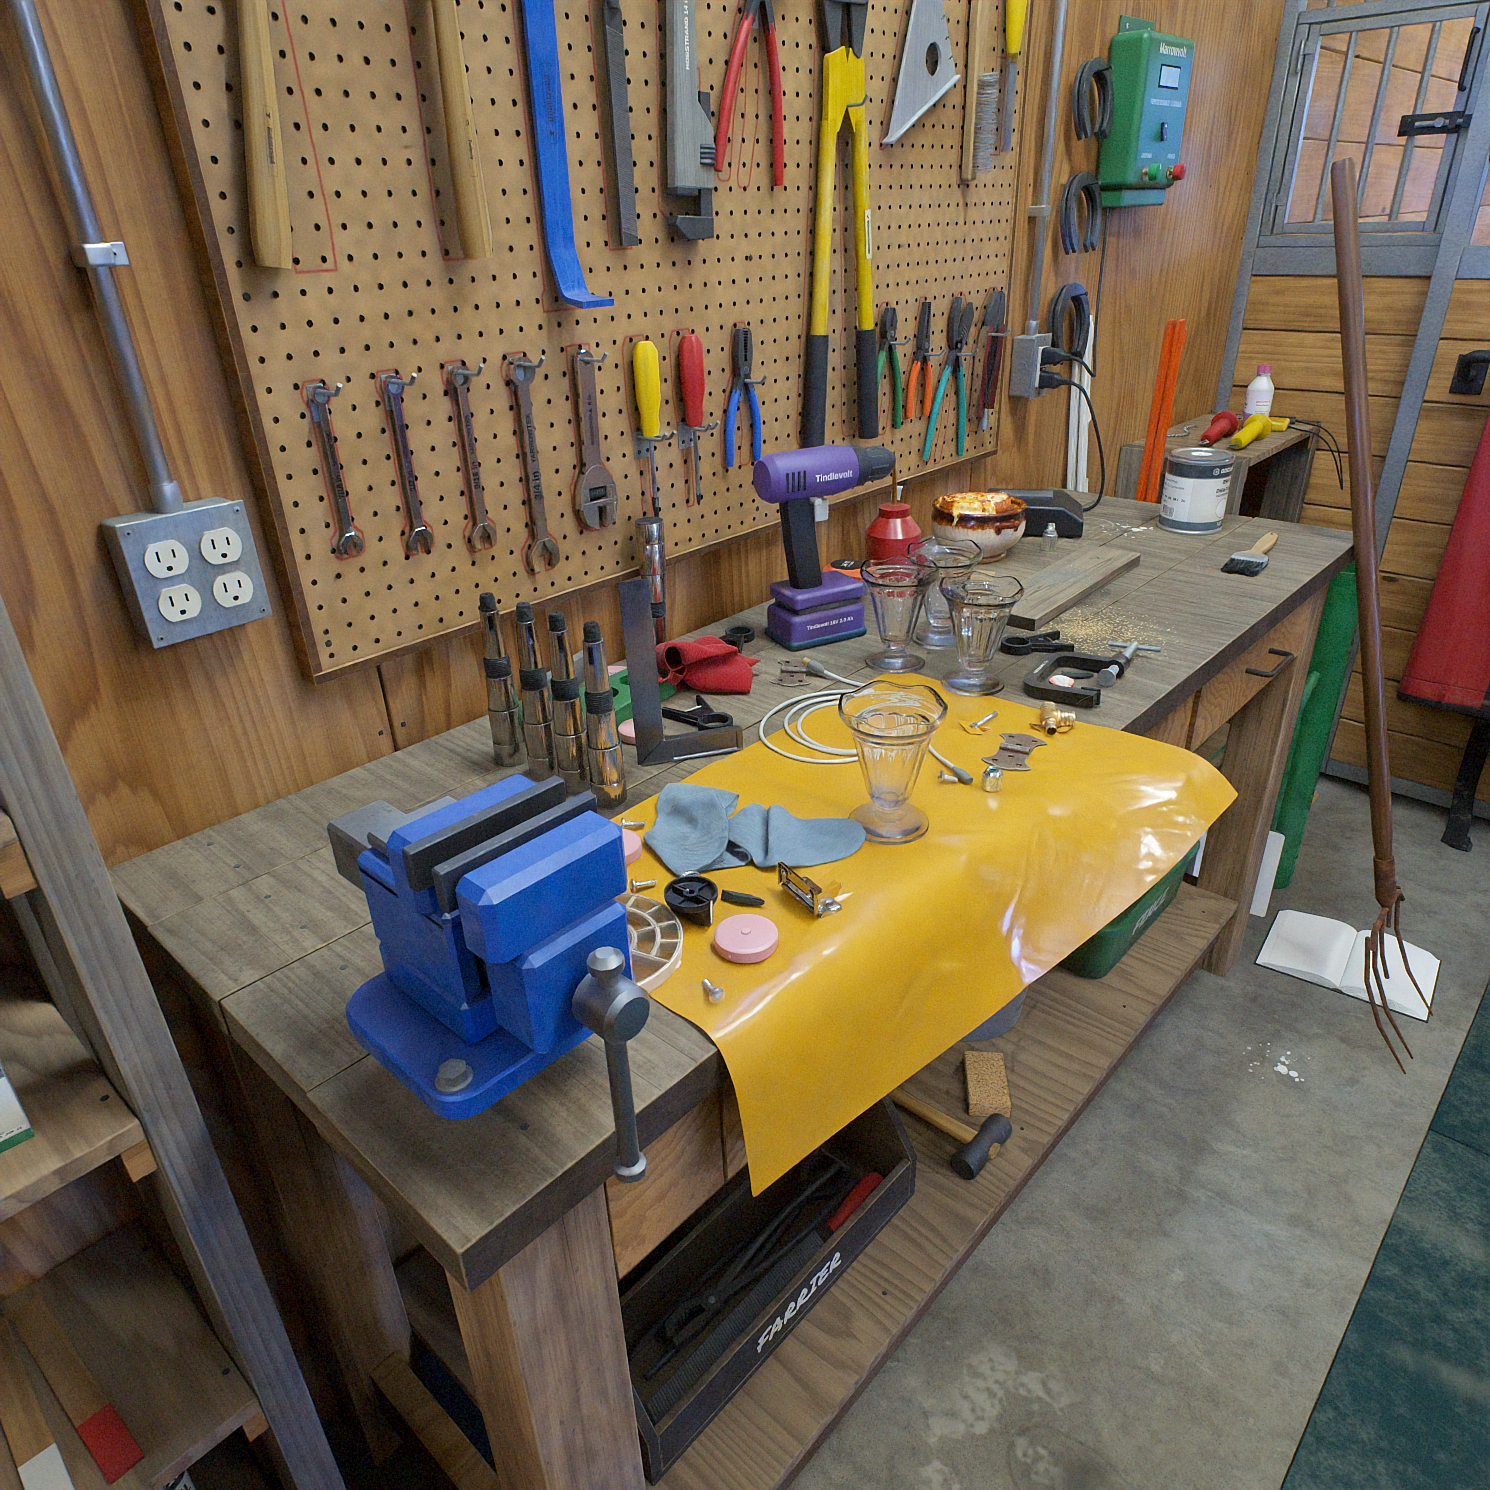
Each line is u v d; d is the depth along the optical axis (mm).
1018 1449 1314
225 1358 939
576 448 1179
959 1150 1461
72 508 850
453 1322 1290
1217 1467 1288
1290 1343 1424
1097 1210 1621
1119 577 1574
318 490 972
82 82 774
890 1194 1369
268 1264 1226
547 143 1028
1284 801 2260
